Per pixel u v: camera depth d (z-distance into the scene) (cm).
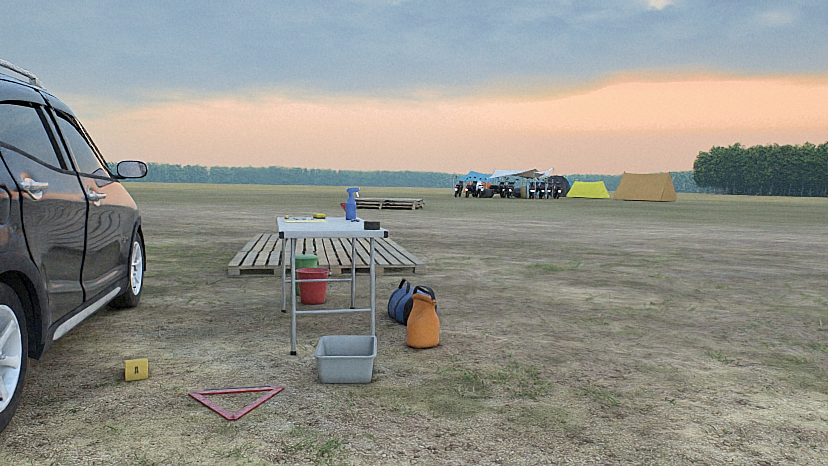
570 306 508.9
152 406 272.1
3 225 236.5
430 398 287.7
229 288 567.4
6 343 253.3
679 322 455.8
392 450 231.5
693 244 1064.7
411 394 292.7
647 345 388.9
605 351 373.4
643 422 262.6
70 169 328.7
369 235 356.2
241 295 534.2
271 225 1349.1
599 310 494.6
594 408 278.1
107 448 229.3
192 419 258.2
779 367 345.9
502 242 1046.6
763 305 518.0
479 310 487.3
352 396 288.7
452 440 241.3
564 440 242.9
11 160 254.6
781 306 523.1
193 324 425.7
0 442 233.0
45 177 285.5
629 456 229.5
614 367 341.0
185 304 492.5
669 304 524.2
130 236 443.8
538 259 820.3
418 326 370.5
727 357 364.5
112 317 443.0
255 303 500.8
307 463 219.8
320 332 408.9
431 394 293.1
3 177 241.6
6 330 247.1
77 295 330.2
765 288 614.7
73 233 318.8
